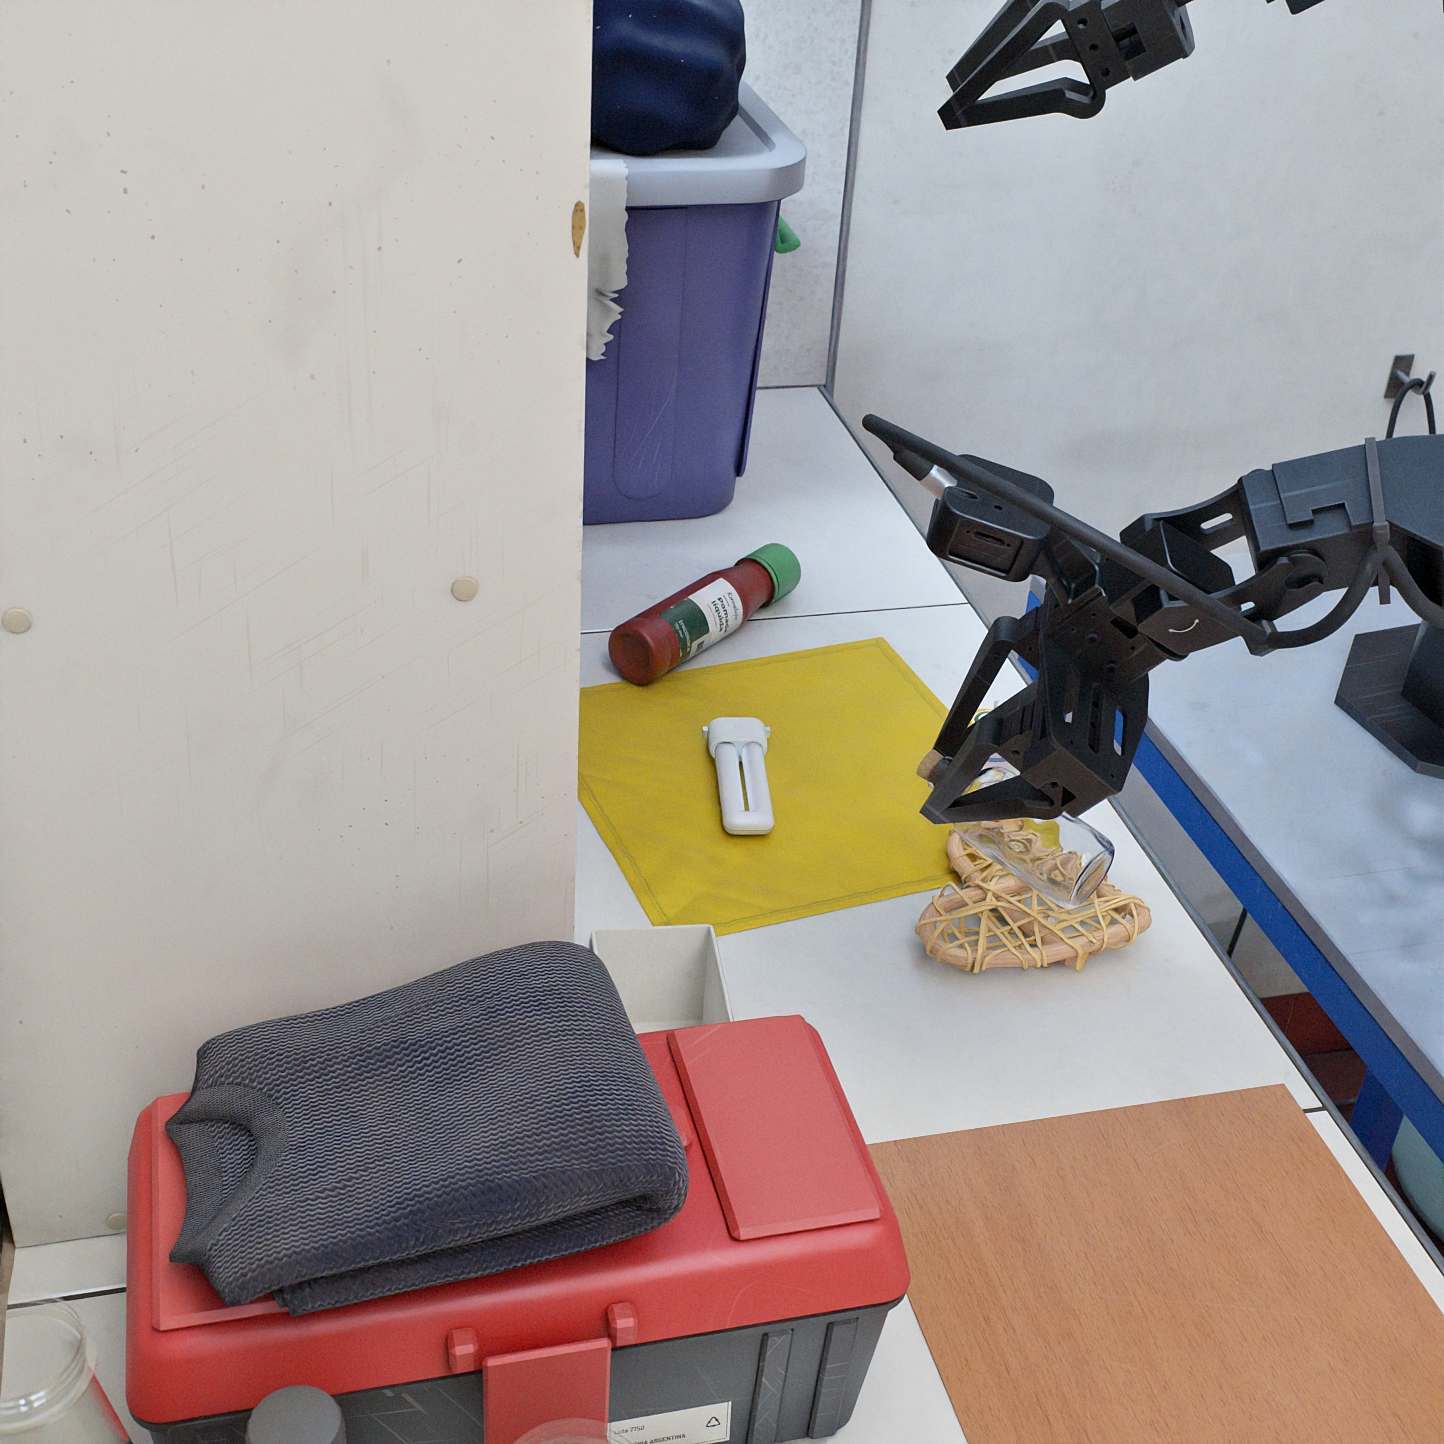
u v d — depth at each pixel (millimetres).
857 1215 719
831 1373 751
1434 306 1815
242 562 690
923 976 1036
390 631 720
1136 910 1058
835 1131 753
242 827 752
